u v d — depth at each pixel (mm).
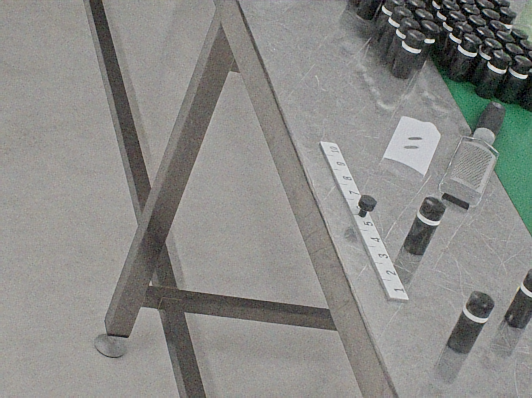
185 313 3003
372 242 1863
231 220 3328
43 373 2721
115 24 3883
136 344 2875
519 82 2303
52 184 3210
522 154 2203
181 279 3090
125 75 3688
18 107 3410
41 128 3372
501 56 2283
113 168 3338
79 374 2752
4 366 2702
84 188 3238
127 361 2826
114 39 3817
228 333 2997
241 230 3309
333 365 3027
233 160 3536
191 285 3085
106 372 2781
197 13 4090
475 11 2391
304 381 2955
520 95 2350
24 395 2659
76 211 3160
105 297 2959
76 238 3083
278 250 3295
